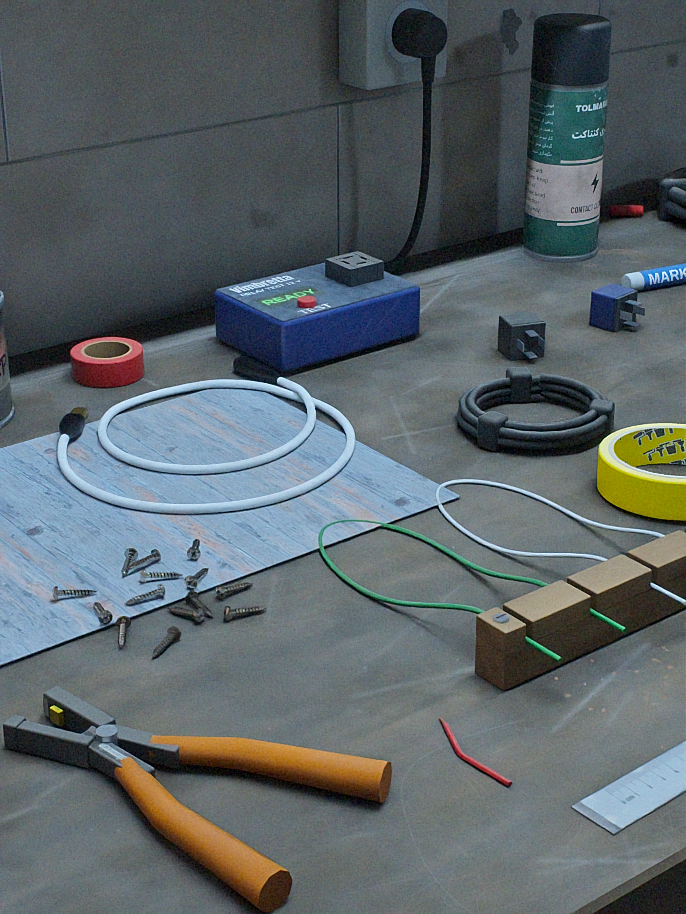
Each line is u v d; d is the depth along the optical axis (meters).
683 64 1.602
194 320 1.298
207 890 0.687
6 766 0.766
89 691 0.822
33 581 0.918
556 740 0.784
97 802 0.741
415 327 1.253
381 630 0.874
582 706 0.810
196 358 1.226
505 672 0.817
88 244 1.256
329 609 0.894
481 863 0.703
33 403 1.150
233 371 1.202
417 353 1.234
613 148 1.581
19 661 0.847
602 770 0.762
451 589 0.914
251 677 0.833
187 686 0.826
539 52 1.368
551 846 0.713
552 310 1.318
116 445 1.081
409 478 1.035
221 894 0.685
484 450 1.079
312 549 0.951
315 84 1.338
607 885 0.690
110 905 0.679
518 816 0.731
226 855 0.683
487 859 0.705
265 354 1.200
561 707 0.809
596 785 0.752
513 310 1.318
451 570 0.933
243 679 0.832
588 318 1.301
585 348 1.243
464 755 0.768
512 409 1.139
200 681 0.830
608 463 1.000
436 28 1.302
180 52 1.250
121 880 0.693
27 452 1.071
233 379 1.189
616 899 0.687
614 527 0.954
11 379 1.189
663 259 1.433
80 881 0.693
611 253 1.449
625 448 1.043
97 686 0.826
